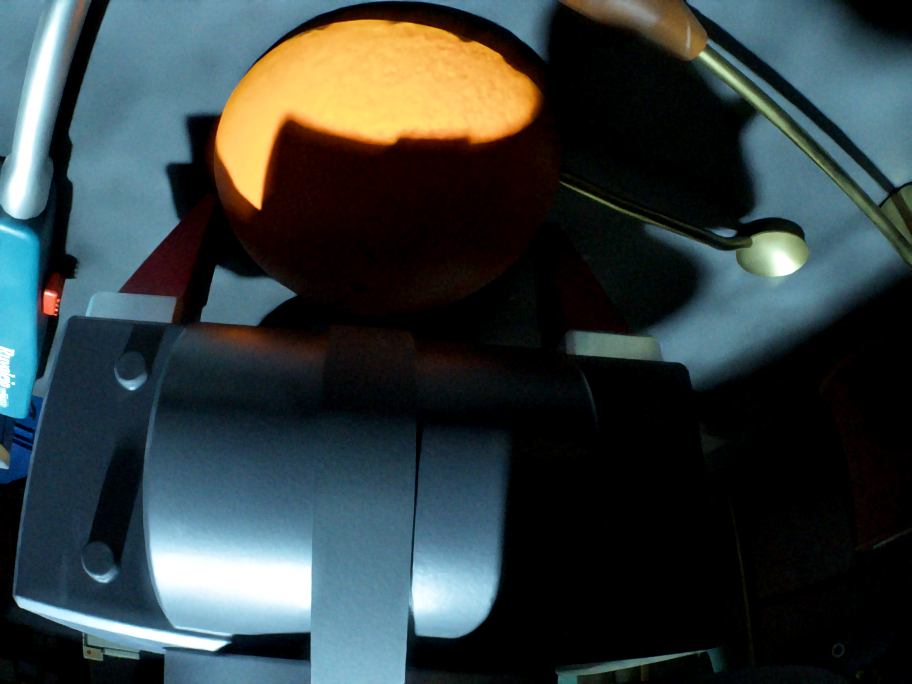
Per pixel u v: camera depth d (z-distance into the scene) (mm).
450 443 78
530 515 77
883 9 112
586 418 83
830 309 244
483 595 77
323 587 71
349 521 73
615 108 148
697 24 103
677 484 103
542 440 80
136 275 131
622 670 579
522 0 119
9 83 114
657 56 133
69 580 78
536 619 80
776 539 465
